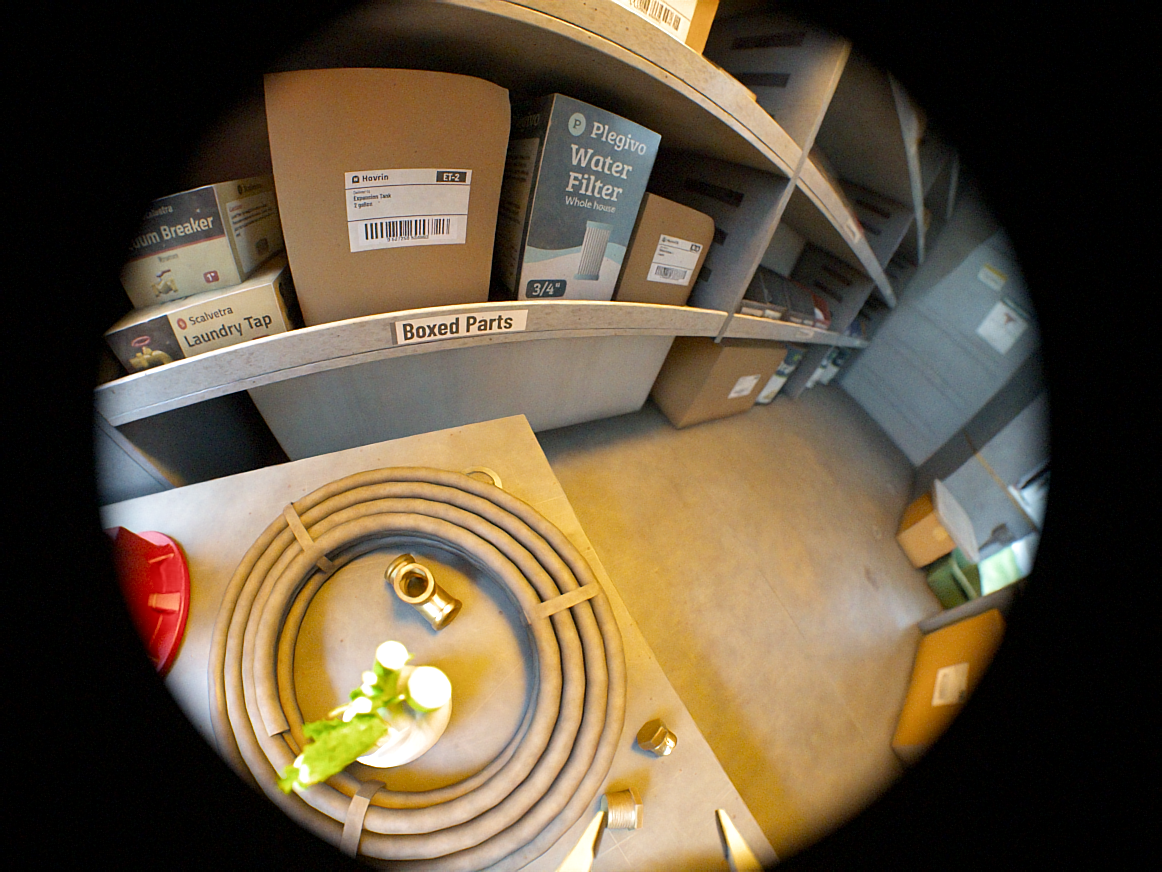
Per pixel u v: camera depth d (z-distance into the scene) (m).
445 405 0.565
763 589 0.568
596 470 0.718
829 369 1.520
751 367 0.812
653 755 0.179
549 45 0.144
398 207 0.229
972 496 0.650
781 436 1.017
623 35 0.134
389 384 0.468
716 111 0.214
